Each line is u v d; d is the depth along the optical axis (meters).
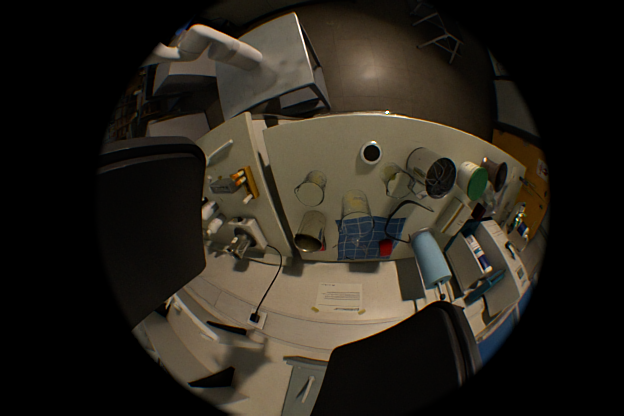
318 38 0.523
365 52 0.574
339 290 0.531
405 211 0.427
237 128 0.335
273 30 0.156
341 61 0.675
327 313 0.443
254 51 0.193
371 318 0.390
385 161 0.344
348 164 0.369
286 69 0.282
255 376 0.150
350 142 0.332
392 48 0.472
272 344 0.312
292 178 0.420
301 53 0.240
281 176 0.421
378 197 0.414
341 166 0.376
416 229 0.466
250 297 0.508
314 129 0.324
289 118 0.658
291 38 0.194
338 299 0.493
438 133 0.254
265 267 0.675
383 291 0.485
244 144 0.368
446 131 0.240
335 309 0.454
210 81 0.557
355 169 0.374
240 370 0.154
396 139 0.302
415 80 0.625
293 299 0.511
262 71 0.282
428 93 0.659
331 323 0.375
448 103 0.628
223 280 0.578
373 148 0.324
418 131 0.271
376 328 0.322
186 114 0.717
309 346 0.293
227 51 0.117
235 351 0.238
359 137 0.320
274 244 0.650
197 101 0.867
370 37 0.442
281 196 0.467
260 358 0.241
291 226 0.549
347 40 0.512
